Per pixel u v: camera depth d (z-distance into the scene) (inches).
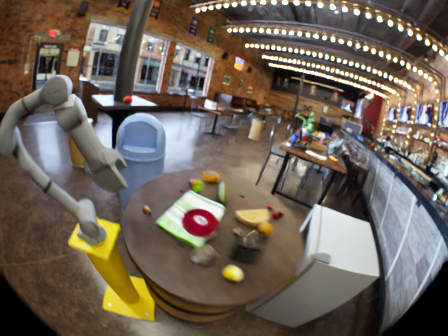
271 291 10.84
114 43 171.34
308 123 126.22
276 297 20.65
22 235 15.36
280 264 14.70
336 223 26.03
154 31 206.97
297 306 17.59
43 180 9.49
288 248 17.40
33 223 23.89
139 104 64.01
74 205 12.59
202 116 193.81
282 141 234.04
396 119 188.97
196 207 22.87
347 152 128.30
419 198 21.91
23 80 79.94
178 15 226.78
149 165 48.25
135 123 46.67
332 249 18.92
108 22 147.40
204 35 288.82
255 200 28.28
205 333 17.12
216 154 139.20
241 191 30.53
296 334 13.89
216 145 160.82
